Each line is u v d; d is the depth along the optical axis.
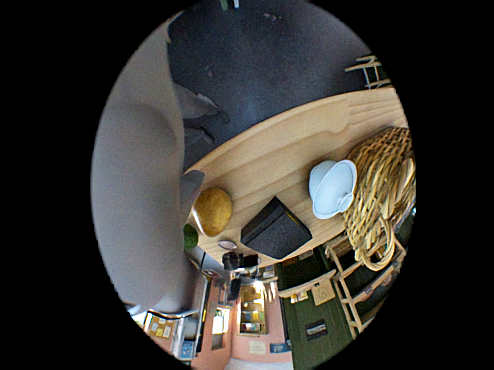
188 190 0.078
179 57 0.456
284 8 0.280
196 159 0.937
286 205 0.204
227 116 0.761
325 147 0.148
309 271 1.226
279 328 1.794
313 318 0.704
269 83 0.657
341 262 1.010
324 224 0.250
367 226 0.109
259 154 0.155
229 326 2.113
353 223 0.157
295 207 0.209
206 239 0.257
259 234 0.192
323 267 1.141
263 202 0.198
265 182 0.178
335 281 0.867
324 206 0.123
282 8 0.283
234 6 0.273
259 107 0.753
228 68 0.583
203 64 0.538
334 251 0.963
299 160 0.160
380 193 0.076
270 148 0.151
